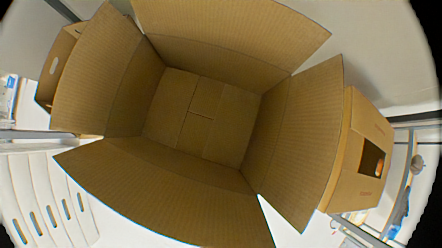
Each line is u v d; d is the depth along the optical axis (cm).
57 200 38.1
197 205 19.1
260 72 33.3
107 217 65.5
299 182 16.9
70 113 17.8
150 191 18.5
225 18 20.3
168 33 27.8
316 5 21.8
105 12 16.9
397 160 40.1
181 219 15.3
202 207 18.9
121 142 30.8
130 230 65.1
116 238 64.0
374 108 25.7
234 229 15.7
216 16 20.3
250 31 21.4
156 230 12.1
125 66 28.0
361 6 11.7
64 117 16.6
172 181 23.2
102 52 20.8
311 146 17.3
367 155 41.3
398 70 14.7
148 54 35.3
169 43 32.3
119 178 18.0
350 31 21.6
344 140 26.6
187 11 20.5
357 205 23.3
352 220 46.7
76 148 18.3
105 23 18.3
